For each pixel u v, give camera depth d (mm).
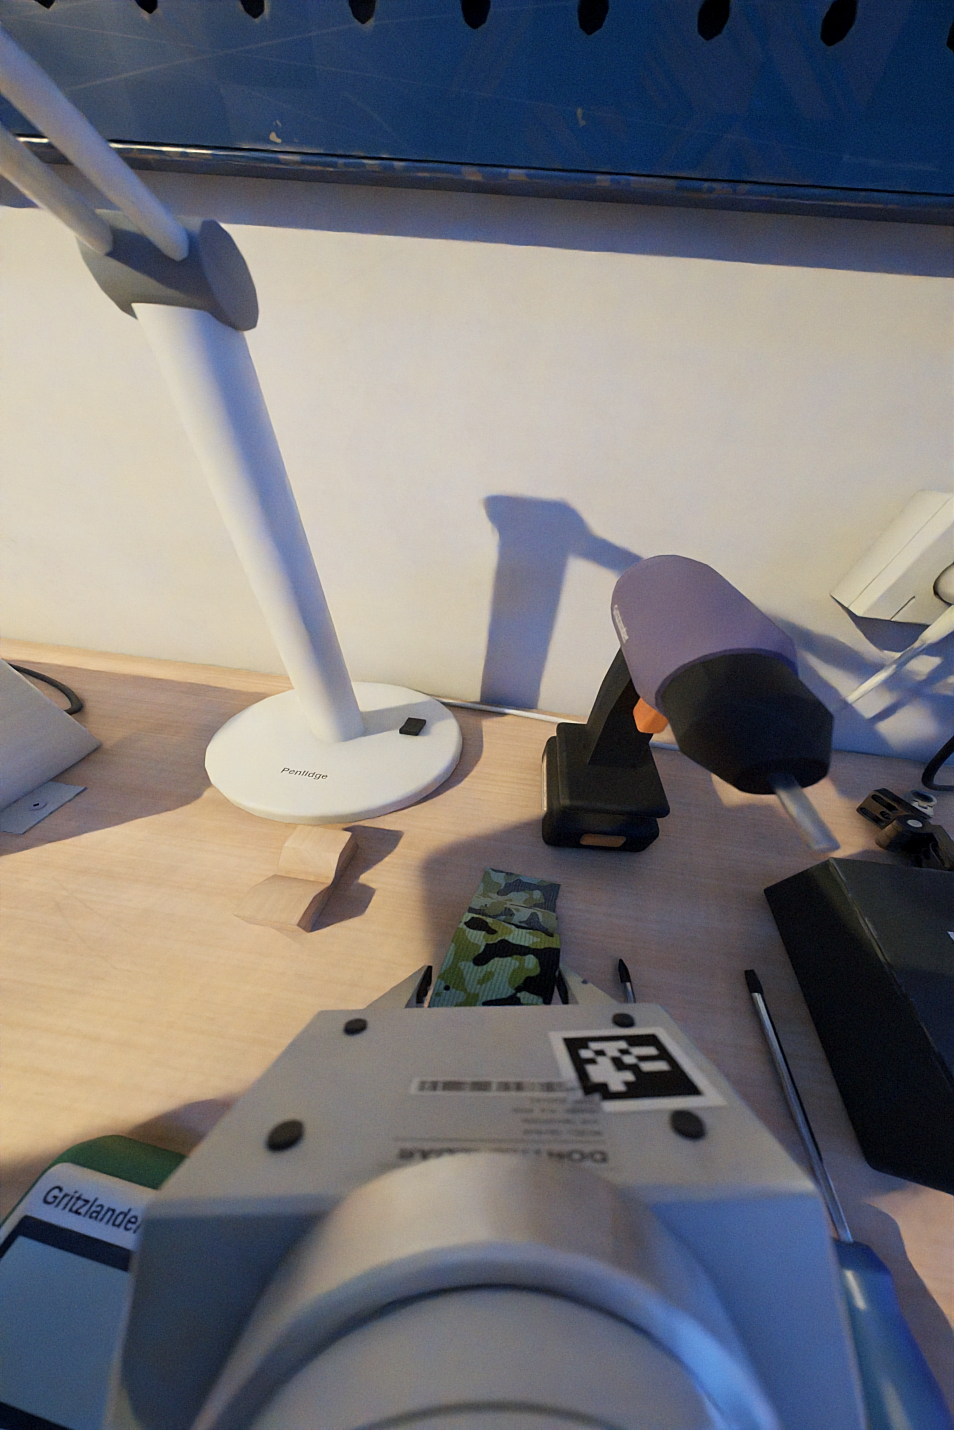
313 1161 71
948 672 328
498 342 211
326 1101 86
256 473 175
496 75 144
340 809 284
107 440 278
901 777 386
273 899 225
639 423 230
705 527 268
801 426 221
